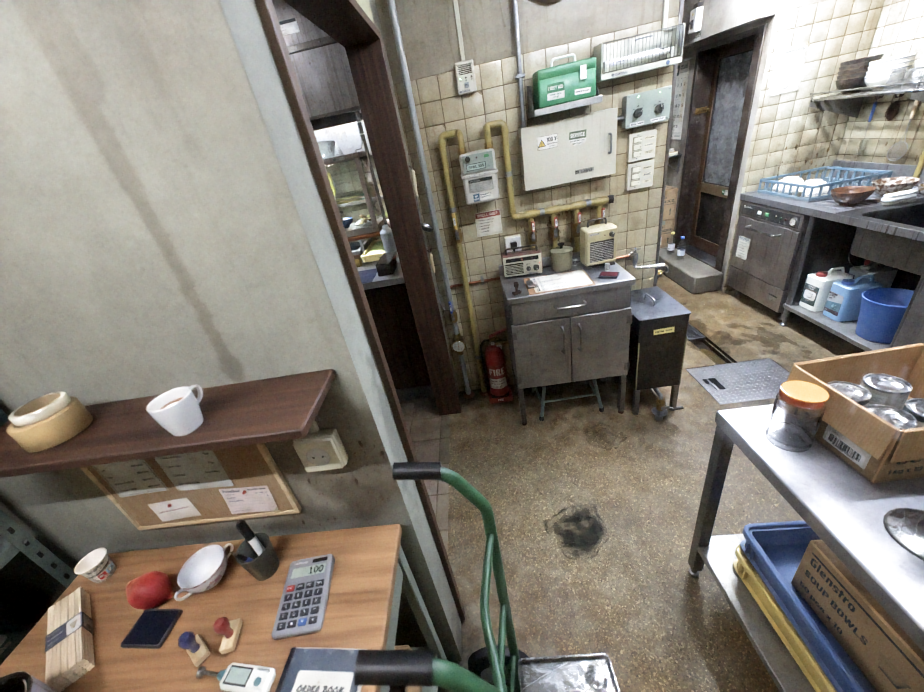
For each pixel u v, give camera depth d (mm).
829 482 818
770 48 2369
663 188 1945
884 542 703
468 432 2265
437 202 2013
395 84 1761
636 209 2005
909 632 615
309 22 1864
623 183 1943
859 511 757
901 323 1861
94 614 853
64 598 861
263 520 948
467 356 2490
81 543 1015
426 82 1752
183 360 713
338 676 651
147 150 536
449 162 1916
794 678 979
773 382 2154
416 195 1858
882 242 1914
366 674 427
